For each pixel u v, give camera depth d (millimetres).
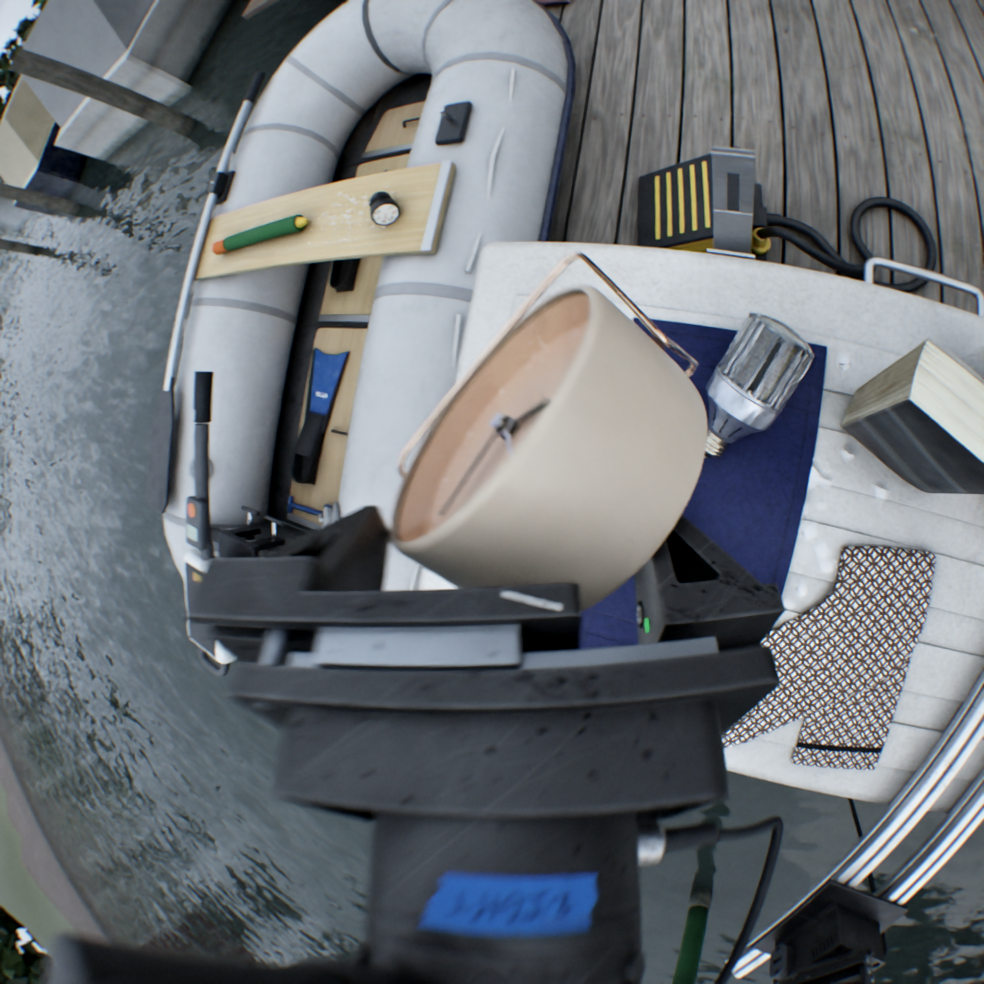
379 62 1015
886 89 636
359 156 1317
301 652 97
